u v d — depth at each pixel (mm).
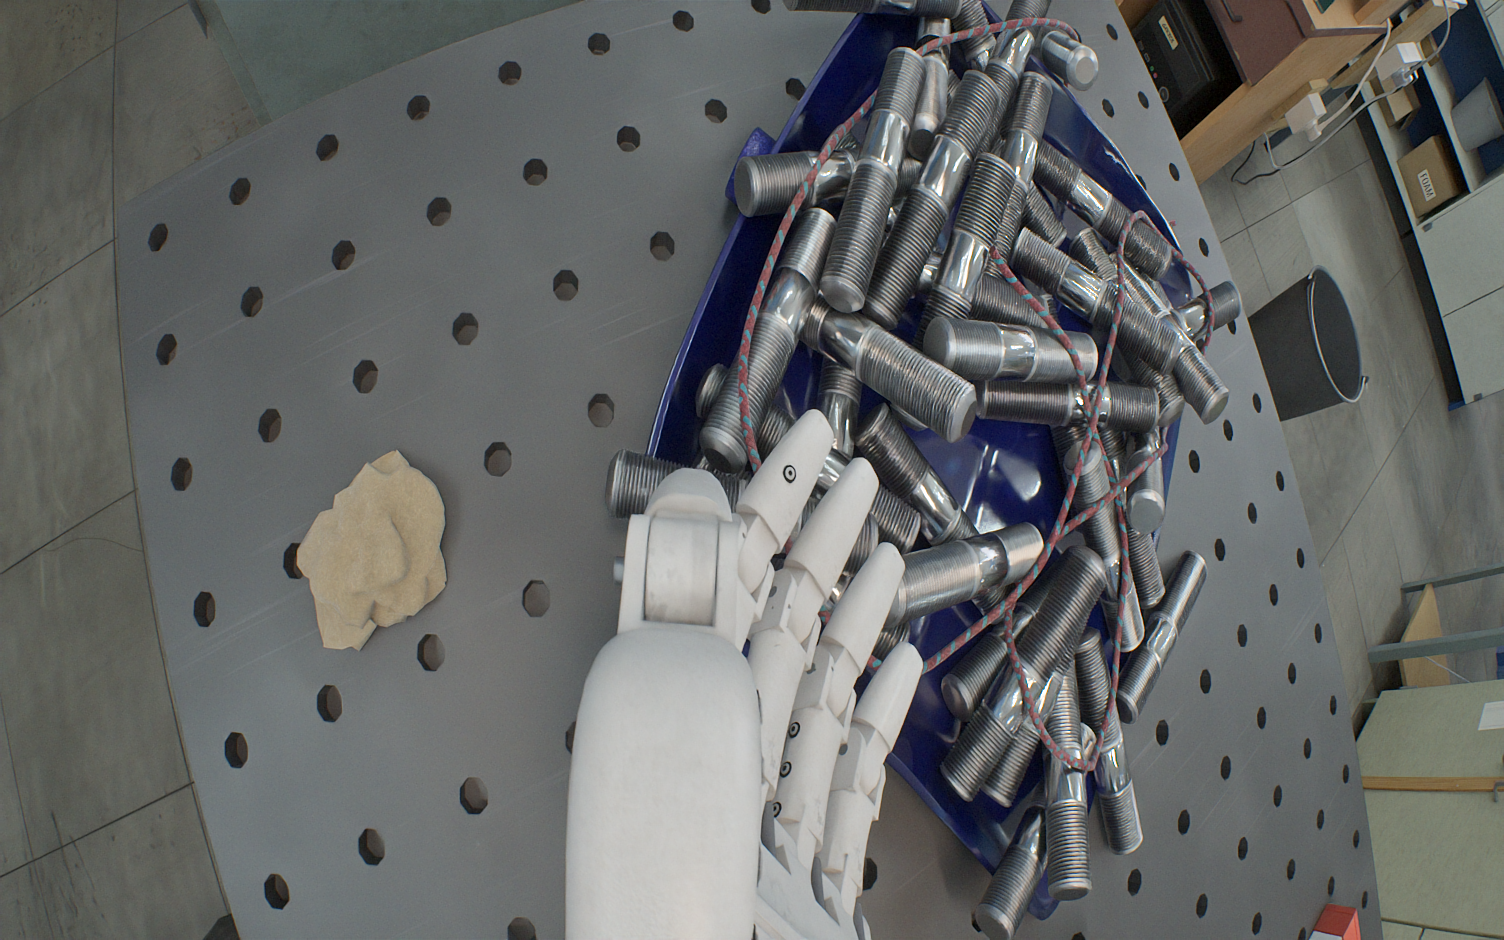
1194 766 349
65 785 734
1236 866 347
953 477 323
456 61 307
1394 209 2122
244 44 503
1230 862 346
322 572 232
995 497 329
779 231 269
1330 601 1542
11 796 691
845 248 265
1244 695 370
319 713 241
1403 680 1459
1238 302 352
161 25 987
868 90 352
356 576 234
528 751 262
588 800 57
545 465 285
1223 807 351
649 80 333
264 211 268
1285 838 363
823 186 280
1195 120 1295
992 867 278
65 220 876
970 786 271
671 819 57
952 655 308
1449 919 779
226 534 241
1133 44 455
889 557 186
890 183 272
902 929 288
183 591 231
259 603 241
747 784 60
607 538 287
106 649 801
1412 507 1795
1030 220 350
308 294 269
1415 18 955
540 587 287
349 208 280
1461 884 809
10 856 670
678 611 81
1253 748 366
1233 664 371
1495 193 1631
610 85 326
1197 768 350
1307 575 409
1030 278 344
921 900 293
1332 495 1623
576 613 278
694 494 94
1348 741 398
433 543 255
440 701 256
